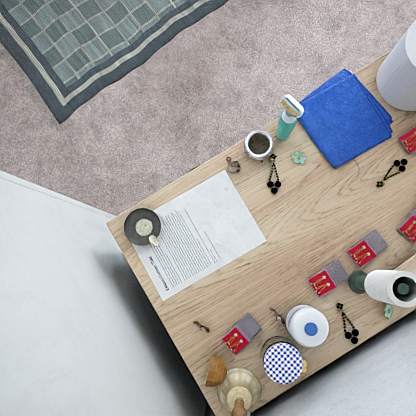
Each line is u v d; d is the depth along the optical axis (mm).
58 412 413
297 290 775
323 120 809
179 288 785
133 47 1775
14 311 442
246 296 778
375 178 797
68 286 612
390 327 799
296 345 762
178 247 795
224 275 785
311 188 799
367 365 696
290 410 705
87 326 594
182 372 930
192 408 845
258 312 773
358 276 751
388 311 751
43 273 559
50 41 1794
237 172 804
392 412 520
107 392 536
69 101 1754
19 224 576
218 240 794
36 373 416
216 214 800
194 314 777
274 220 794
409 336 708
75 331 550
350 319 764
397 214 786
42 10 1816
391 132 805
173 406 743
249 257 787
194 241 795
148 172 1702
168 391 765
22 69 1785
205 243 794
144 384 673
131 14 1795
